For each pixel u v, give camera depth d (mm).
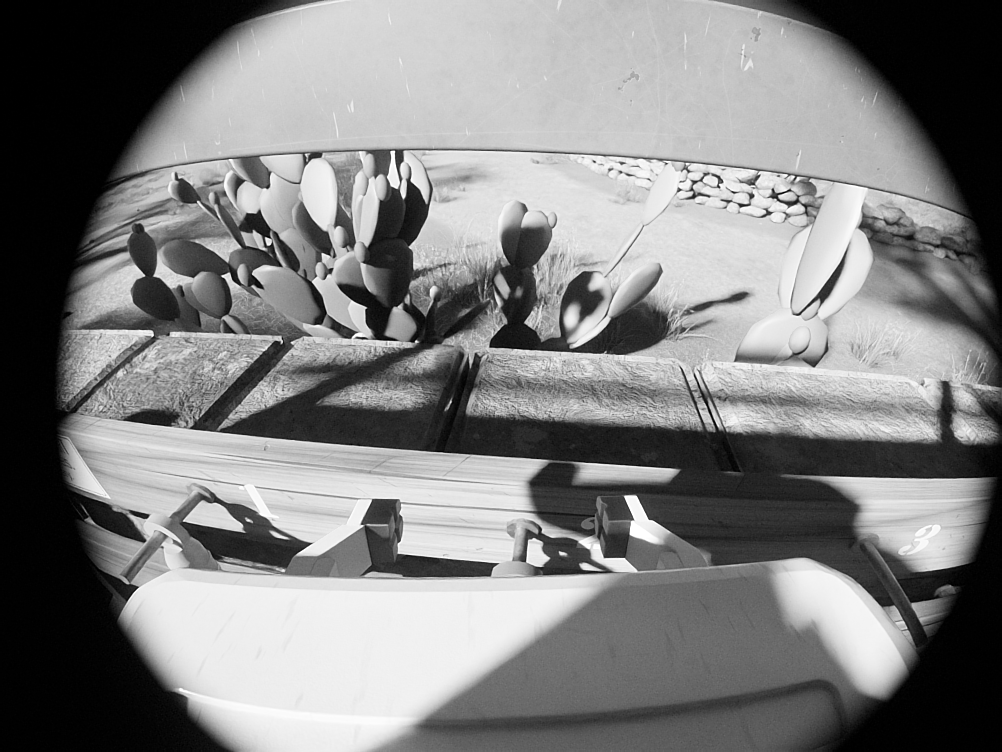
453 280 3425
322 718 71
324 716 71
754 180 6147
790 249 1214
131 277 3762
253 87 123
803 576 106
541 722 74
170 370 690
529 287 2111
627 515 145
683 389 687
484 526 273
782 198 5832
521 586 104
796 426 618
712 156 130
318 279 1359
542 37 113
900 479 249
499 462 256
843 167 127
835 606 95
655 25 108
